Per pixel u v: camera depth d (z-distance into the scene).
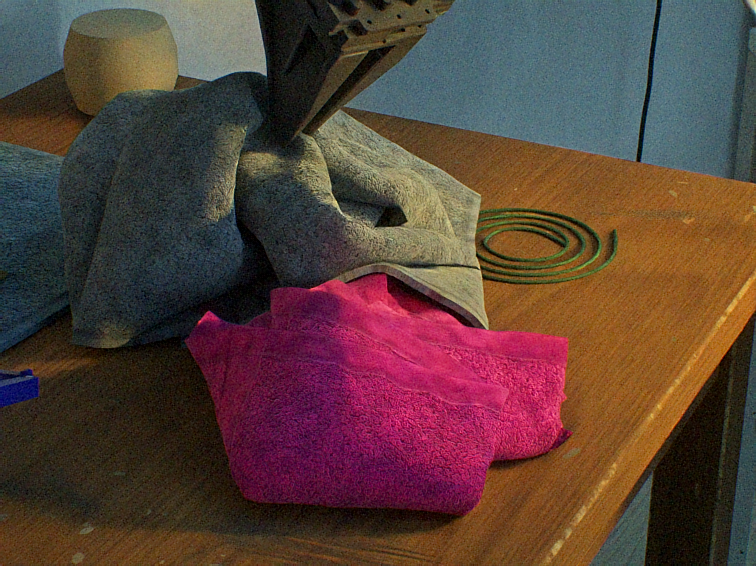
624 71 2.304
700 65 2.628
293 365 0.716
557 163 1.038
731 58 2.783
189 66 1.336
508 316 0.863
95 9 1.212
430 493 0.695
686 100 2.600
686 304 0.877
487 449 0.701
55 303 0.862
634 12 2.290
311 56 0.811
